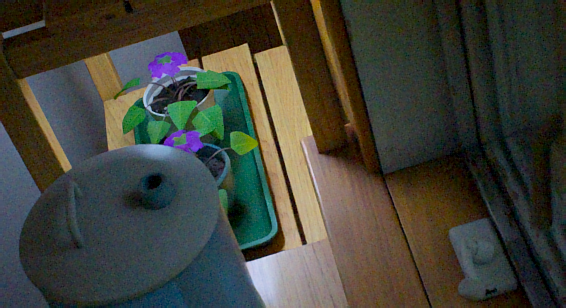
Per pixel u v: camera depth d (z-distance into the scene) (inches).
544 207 23.98
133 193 37.06
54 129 73.79
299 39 43.39
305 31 43.18
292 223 56.82
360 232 43.91
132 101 66.94
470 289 38.00
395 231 43.52
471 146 44.87
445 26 40.52
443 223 43.24
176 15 41.86
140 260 34.97
